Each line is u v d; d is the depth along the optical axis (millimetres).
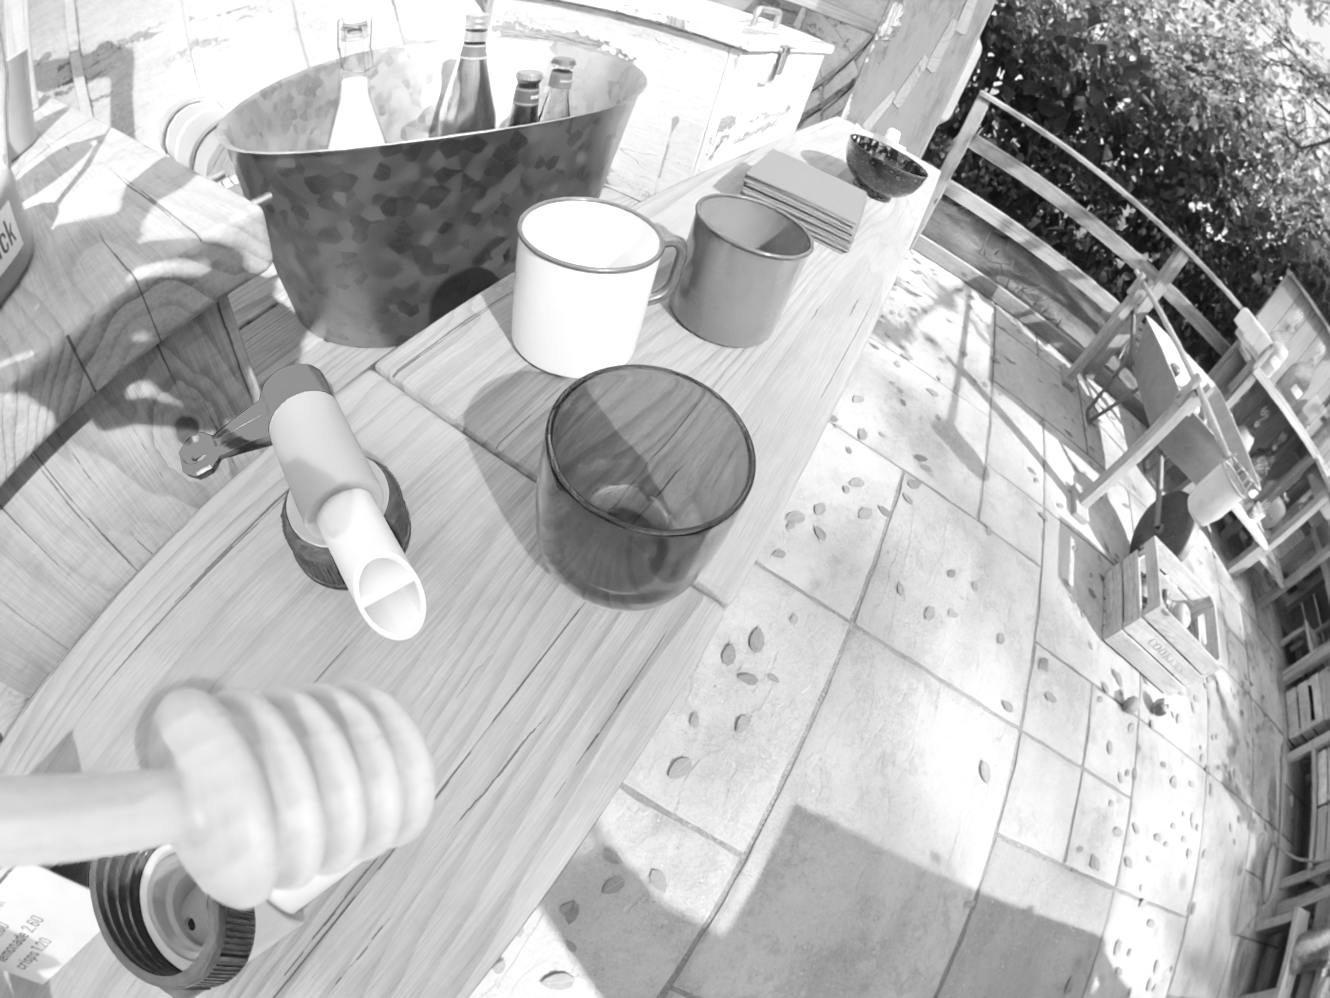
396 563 182
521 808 190
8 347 109
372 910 151
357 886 155
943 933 837
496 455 288
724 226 375
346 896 151
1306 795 1108
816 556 1354
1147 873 923
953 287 2565
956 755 1104
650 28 617
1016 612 1393
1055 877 925
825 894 877
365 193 363
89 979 74
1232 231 2323
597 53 610
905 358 1999
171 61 697
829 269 485
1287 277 1293
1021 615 1391
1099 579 1567
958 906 877
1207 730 1275
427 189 386
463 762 195
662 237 294
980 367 2135
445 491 264
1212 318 3147
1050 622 1401
